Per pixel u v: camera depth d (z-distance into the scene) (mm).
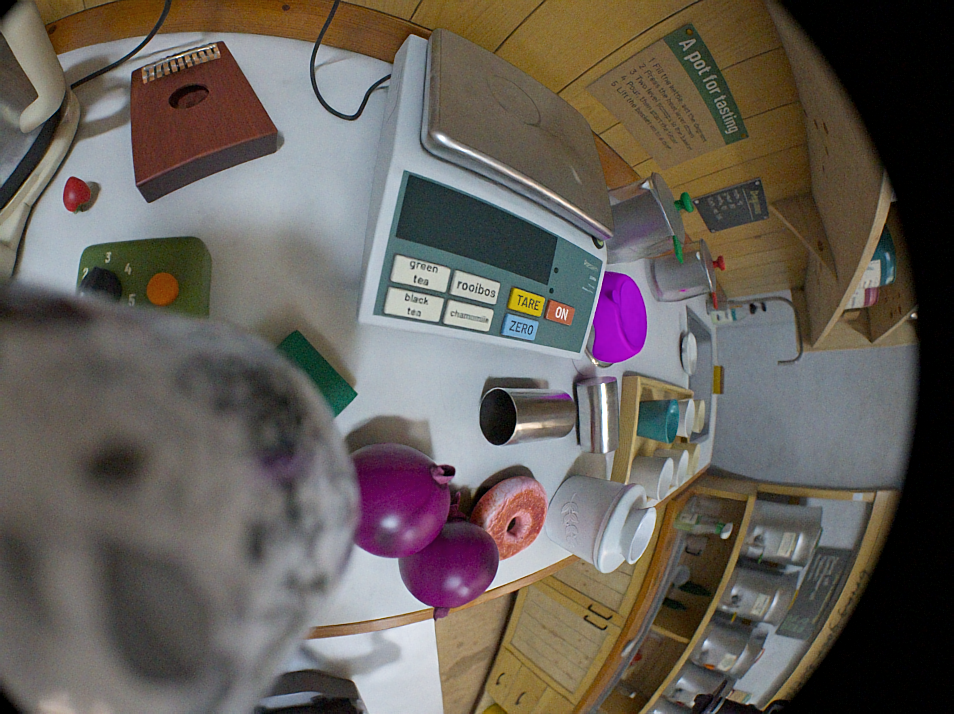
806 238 160
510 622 1287
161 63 121
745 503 698
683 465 363
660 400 331
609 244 327
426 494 155
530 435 221
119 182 146
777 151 127
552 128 198
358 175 222
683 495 763
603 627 795
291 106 200
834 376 351
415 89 171
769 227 268
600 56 170
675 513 732
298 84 202
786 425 589
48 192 114
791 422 565
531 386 281
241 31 172
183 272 138
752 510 569
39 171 96
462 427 247
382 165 180
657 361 416
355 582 205
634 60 154
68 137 108
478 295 205
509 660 1174
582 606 940
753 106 103
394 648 354
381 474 157
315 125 208
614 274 295
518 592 1314
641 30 114
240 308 186
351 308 216
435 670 380
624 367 360
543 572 289
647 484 314
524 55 203
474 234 193
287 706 236
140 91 124
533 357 283
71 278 133
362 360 217
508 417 266
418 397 233
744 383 843
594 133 287
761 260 374
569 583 1056
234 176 184
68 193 111
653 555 736
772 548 393
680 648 647
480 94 167
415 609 223
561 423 232
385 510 145
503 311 220
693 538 837
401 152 164
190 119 145
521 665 1089
